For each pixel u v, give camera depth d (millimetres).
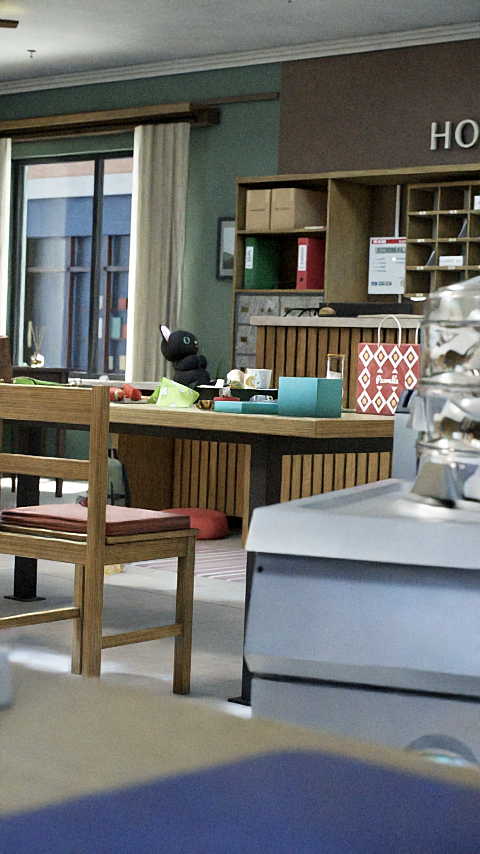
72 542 4089
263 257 10402
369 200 10139
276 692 2001
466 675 1886
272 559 1998
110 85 11702
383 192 10089
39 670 999
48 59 11372
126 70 11530
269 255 10444
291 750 809
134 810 692
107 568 6645
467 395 2045
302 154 10538
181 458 8541
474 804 722
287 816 692
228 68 10954
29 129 12095
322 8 9387
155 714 890
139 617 5596
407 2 9146
